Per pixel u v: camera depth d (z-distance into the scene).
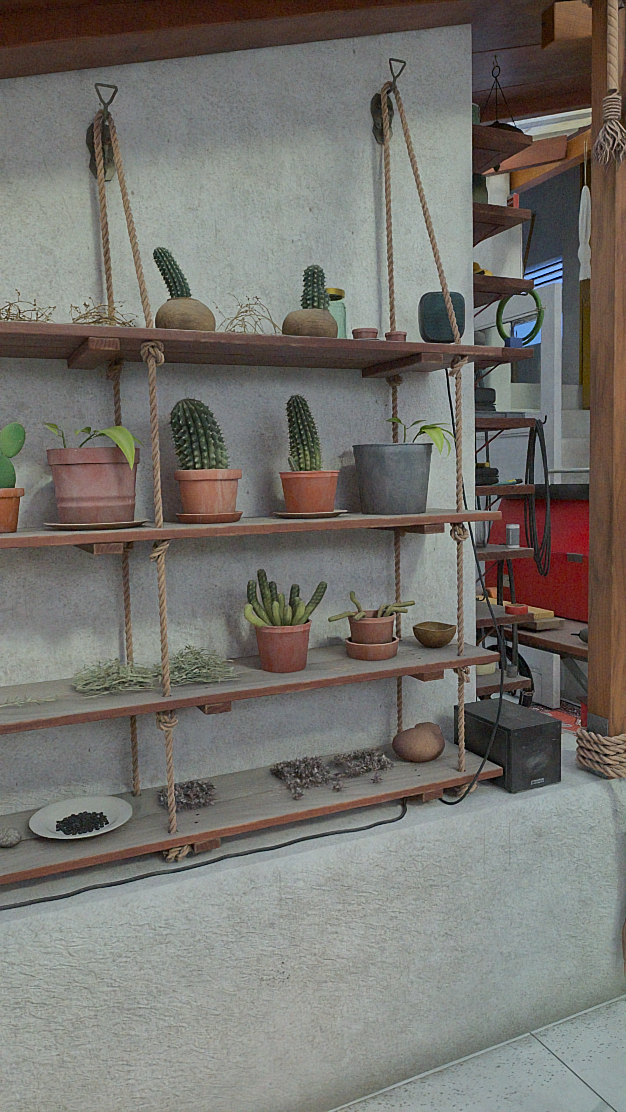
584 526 2.379
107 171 1.482
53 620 1.510
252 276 1.621
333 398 1.716
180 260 1.557
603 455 1.677
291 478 1.517
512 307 3.960
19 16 1.297
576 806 1.673
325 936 1.441
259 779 1.633
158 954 1.310
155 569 1.584
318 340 1.415
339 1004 1.466
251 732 1.698
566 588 2.410
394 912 1.500
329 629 1.755
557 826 1.655
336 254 1.693
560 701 4.040
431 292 1.641
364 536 1.773
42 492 1.485
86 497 1.327
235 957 1.370
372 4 1.553
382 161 1.721
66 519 1.348
